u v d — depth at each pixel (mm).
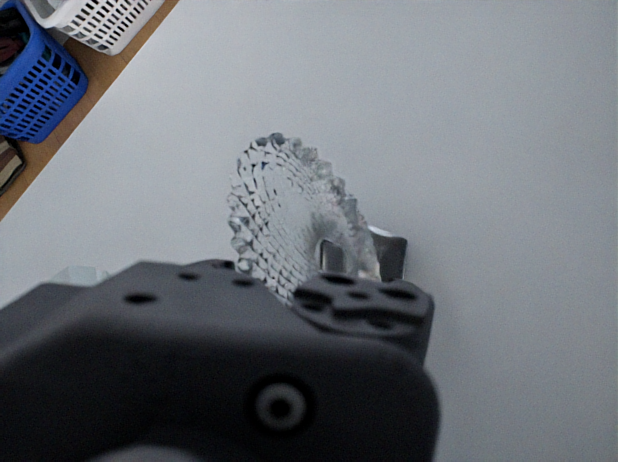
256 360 58
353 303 72
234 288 73
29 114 1826
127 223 259
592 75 172
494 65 190
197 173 247
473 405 156
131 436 60
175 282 73
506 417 151
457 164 184
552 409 146
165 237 243
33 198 306
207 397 59
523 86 182
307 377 59
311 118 224
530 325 156
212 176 241
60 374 59
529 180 170
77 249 271
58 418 60
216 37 274
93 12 1721
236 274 79
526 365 153
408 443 60
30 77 1739
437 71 201
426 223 183
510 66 187
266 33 256
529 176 171
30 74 1825
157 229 247
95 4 1707
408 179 192
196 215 238
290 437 60
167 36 295
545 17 187
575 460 140
